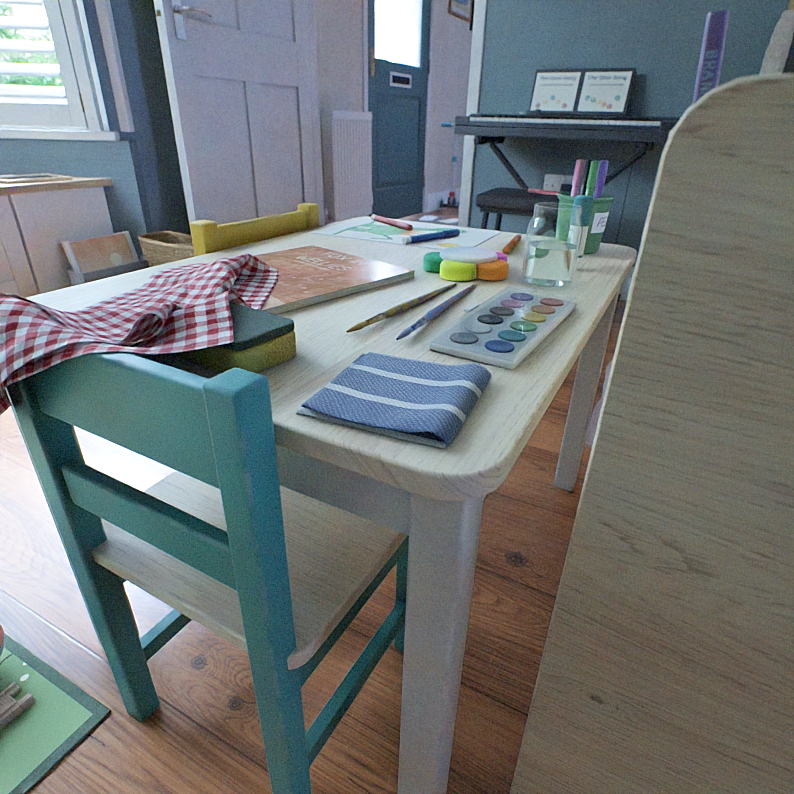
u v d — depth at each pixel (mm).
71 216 1951
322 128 2966
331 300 590
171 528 419
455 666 415
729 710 333
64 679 705
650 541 310
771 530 274
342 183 3143
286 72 2471
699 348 255
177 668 728
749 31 1813
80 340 380
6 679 703
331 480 387
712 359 254
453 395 368
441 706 420
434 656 397
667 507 296
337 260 720
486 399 387
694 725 351
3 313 406
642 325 263
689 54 1913
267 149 2494
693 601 313
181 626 689
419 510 341
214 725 661
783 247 223
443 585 360
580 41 2050
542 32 2096
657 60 1963
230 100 2228
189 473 372
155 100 2091
